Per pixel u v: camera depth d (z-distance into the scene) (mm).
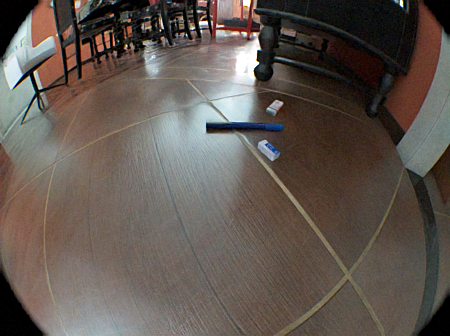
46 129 307
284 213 188
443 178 185
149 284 122
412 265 100
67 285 81
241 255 154
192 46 976
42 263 78
